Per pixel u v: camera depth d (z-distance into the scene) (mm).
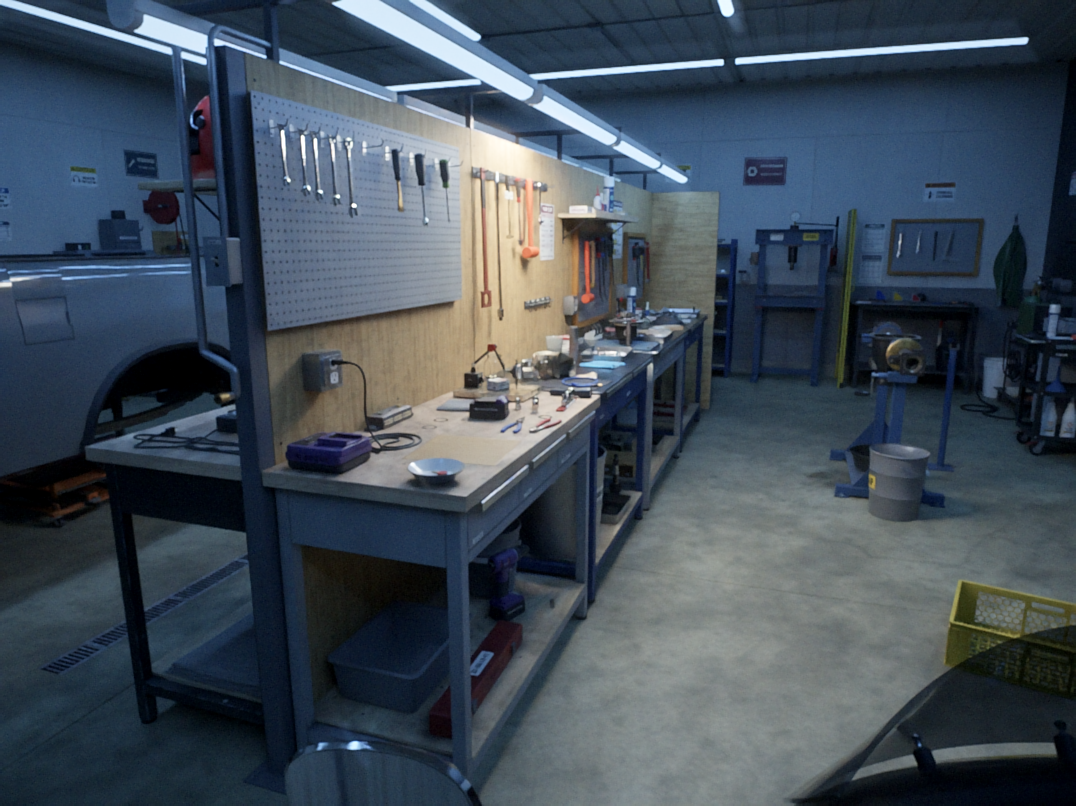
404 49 6603
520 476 1972
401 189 2340
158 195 7599
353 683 2096
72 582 3209
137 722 2263
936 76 7287
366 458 1907
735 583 3205
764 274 7945
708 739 2190
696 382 6079
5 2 5027
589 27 5826
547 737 2201
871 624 2851
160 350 3510
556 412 2476
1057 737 618
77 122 6899
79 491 4405
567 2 5324
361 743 405
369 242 2188
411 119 2411
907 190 7577
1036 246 7289
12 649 2669
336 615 2200
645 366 3572
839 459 5018
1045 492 4364
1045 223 7224
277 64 1787
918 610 2961
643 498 4072
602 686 2458
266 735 2014
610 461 4209
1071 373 5341
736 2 5313
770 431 5817
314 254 1943
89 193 7075
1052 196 7163
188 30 1870
